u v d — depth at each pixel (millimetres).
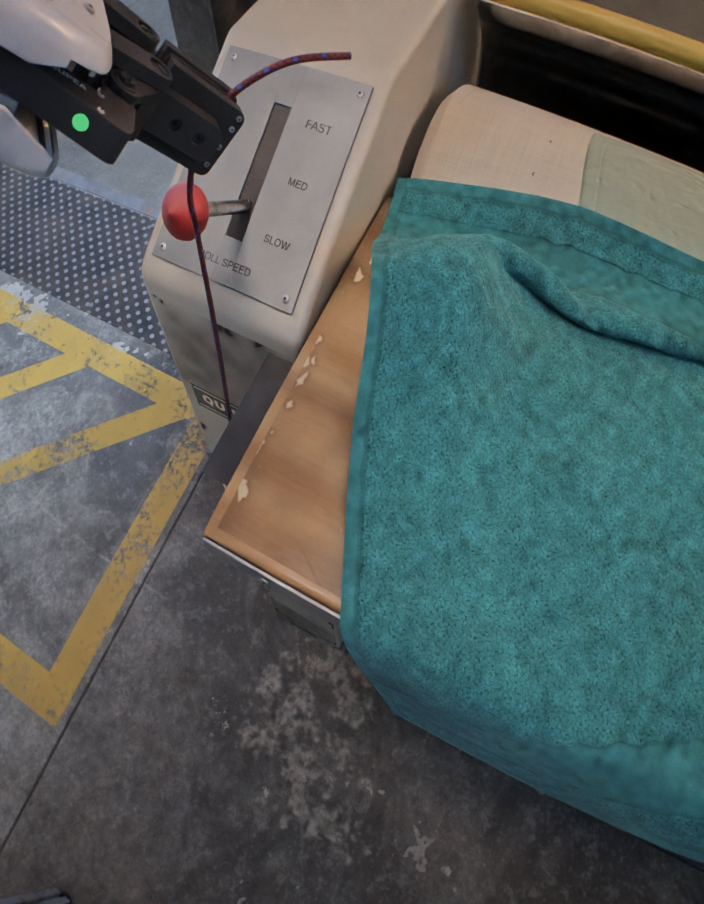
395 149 504
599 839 1089
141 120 219
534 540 377
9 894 1052
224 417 614
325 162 445
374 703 1212
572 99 597
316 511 394
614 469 397
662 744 322
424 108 541
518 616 357
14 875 1067
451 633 352
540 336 437
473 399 402
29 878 1065
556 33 513
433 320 395
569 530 379
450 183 496
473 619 356
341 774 1153
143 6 2381
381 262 403
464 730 368
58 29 158
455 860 1082
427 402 397
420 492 391
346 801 1132
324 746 1177
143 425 1497
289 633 1276
